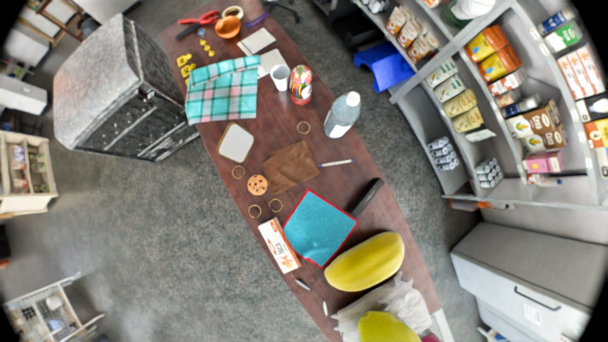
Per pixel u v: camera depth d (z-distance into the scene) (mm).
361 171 628
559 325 405
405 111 1462
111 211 1518
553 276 544
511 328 960
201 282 1497
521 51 559
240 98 636
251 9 656
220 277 1500
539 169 571
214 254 1509
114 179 1532
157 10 1620
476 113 886
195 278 1498
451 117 1056
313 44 1588
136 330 1459
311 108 637
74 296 1460
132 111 804
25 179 1125
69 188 1524
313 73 642
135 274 1492
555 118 442
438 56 849
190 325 1474
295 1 1614
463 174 1442
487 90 683
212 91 637
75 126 610
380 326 424
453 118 1040
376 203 624
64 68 588
